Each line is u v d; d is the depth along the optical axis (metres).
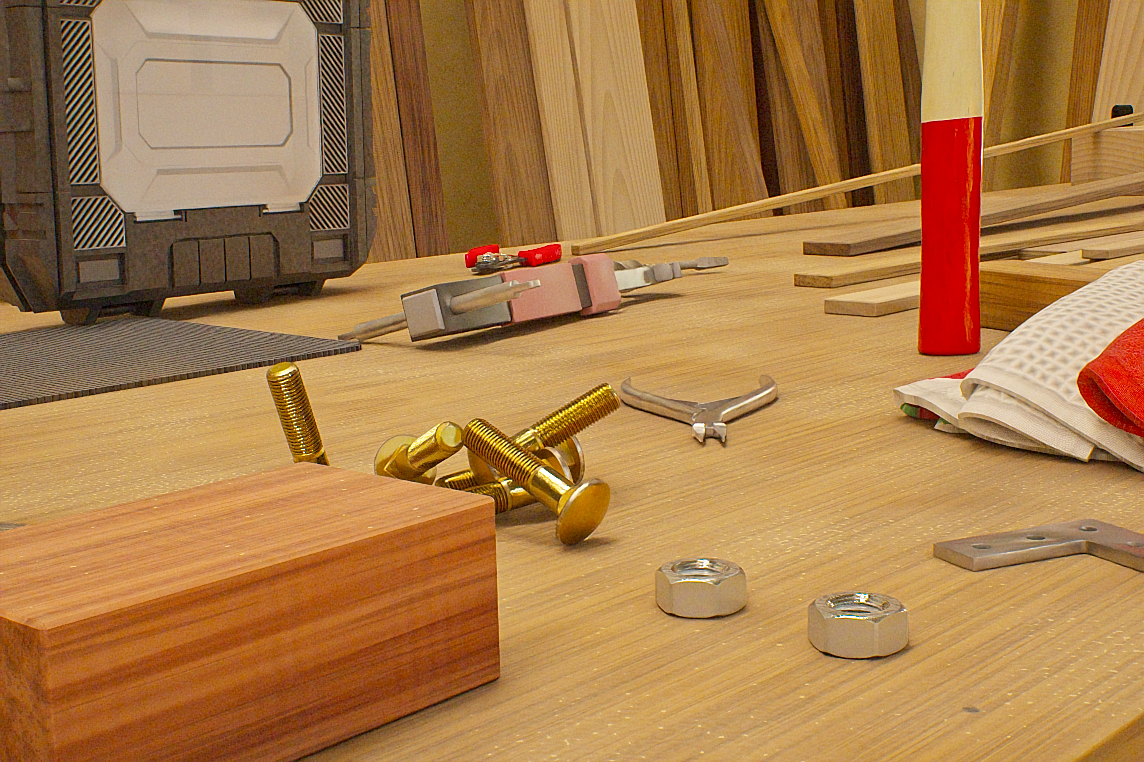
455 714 0.371
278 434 0.698
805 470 0.605
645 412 0.727
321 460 0.543
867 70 4.452
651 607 0.446
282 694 0.340
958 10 0.835
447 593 0.375
